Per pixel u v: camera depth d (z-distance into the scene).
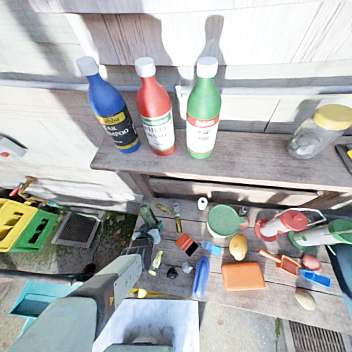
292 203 0.789
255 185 0.816
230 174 0.382
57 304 0.202
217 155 0.416
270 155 0.405
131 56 0.337
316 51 0.294
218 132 0.461
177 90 0.371
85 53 0.372
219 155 0.415
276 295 0.629
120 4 0.250
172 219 0.816
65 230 1.624
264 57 0.308
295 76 0.350
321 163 0.383
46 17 0.325
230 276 0.628
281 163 0.390
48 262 1.518
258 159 0.401
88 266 1.346
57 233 1.612
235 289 0.607
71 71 0.411
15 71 0.438
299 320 0.591
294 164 0.386
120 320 0.658
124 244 1.554
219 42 0.296
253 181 0.376
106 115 0.320
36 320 0.188
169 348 0.538
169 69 0.371
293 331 1.144
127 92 0.399
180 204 0.857
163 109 0.301
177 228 0.789
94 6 0.257
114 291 0.258
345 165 0.376
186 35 0.294
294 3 0.228
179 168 0.401
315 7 0.250
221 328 1.199
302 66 0.335
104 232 1.632
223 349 1.146
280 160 0.395
